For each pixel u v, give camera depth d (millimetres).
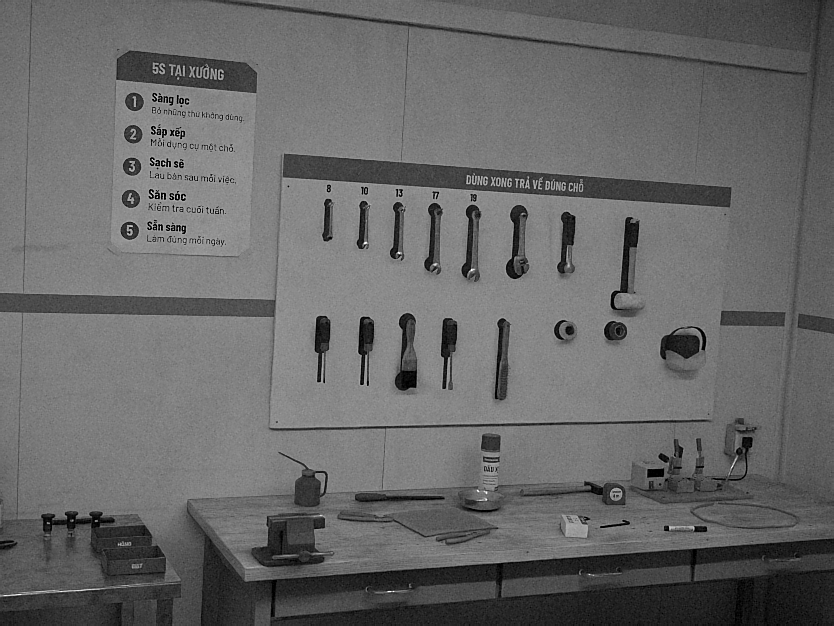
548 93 3958
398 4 3673
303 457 3755
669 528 3568
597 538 3445
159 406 3555
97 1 3359
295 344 3682
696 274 4251
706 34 4182
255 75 3558
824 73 4335
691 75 4174
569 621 4222
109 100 3401
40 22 3305
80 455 3478
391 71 3730
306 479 3615
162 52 3445
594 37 3959
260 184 3603
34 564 3028
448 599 3282
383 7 3655
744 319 4381
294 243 3645
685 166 4206
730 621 4513
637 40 4026
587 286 4076
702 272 4260
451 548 3255
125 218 3452
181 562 3635
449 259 3858
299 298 3671
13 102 3300
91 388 3470
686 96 4176
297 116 3626
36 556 3094
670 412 4272
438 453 3943
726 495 4027
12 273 3348
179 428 3587
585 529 3440
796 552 3758
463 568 3290
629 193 4102
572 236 3977
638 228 4081
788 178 4392
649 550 3465
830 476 4268
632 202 4111
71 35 3341
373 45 3698
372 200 3731
